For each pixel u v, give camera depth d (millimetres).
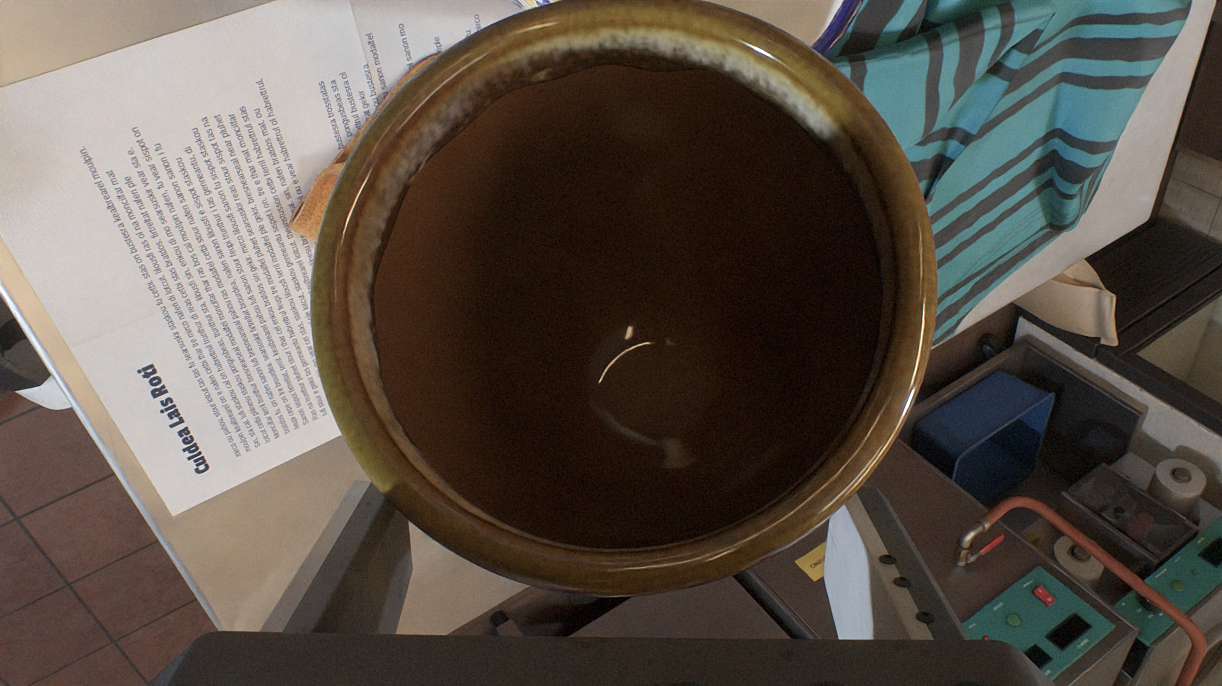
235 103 293
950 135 481
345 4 296
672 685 98
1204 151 2513
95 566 1397
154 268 306
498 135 184
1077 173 546
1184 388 2225
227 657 103
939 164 491
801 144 173
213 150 297
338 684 99
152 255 303
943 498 2040
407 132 162
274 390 355
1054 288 2229
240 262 321
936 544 1954
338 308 153
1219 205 2595
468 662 103
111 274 299
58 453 1273
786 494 142
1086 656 1738
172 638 1550
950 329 608
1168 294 2472
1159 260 2574
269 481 376
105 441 328
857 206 165
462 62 161
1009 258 603
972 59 421
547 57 168
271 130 303
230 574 389
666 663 103
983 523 1865
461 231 197
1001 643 106
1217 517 2168
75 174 278
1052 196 582
